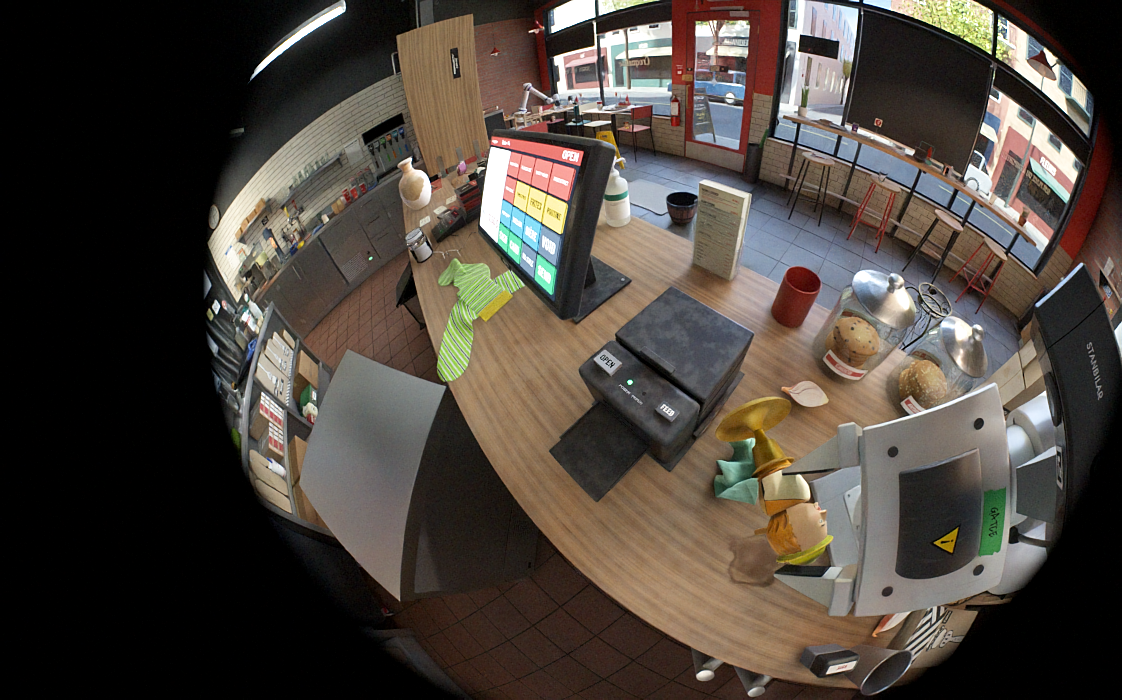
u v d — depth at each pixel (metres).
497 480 0.632
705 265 0.631
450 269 0.640
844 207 2.749
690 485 0.316
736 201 0.479
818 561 0.211
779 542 0.113
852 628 0.103
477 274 0.628
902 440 0.091
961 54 0.902
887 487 0.083
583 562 0.226
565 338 0.497
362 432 0.345
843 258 2.144
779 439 0.359
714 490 0.310
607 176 0.289
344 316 1.535
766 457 0.167
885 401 0.380
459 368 0.428
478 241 0.746
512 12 3.232
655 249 0.696
